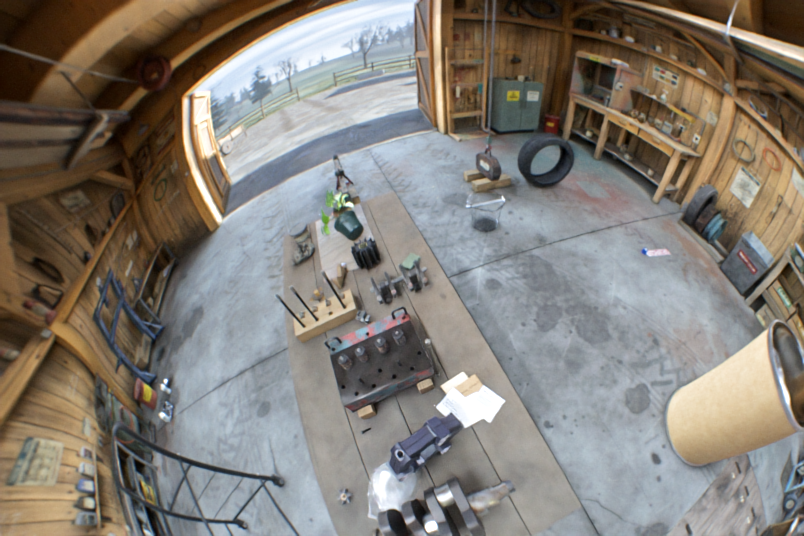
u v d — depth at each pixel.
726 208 2.106
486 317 1.792
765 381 0.724
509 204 2.401
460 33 1.896
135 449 0.782
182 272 2.157
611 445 1.420
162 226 1.660
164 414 1.293
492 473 0.632
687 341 1.753
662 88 1.737
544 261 2.046
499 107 2.928
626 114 2.292
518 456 0.652
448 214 2.305
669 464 1.351
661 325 1.809
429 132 3.400
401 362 0.662
